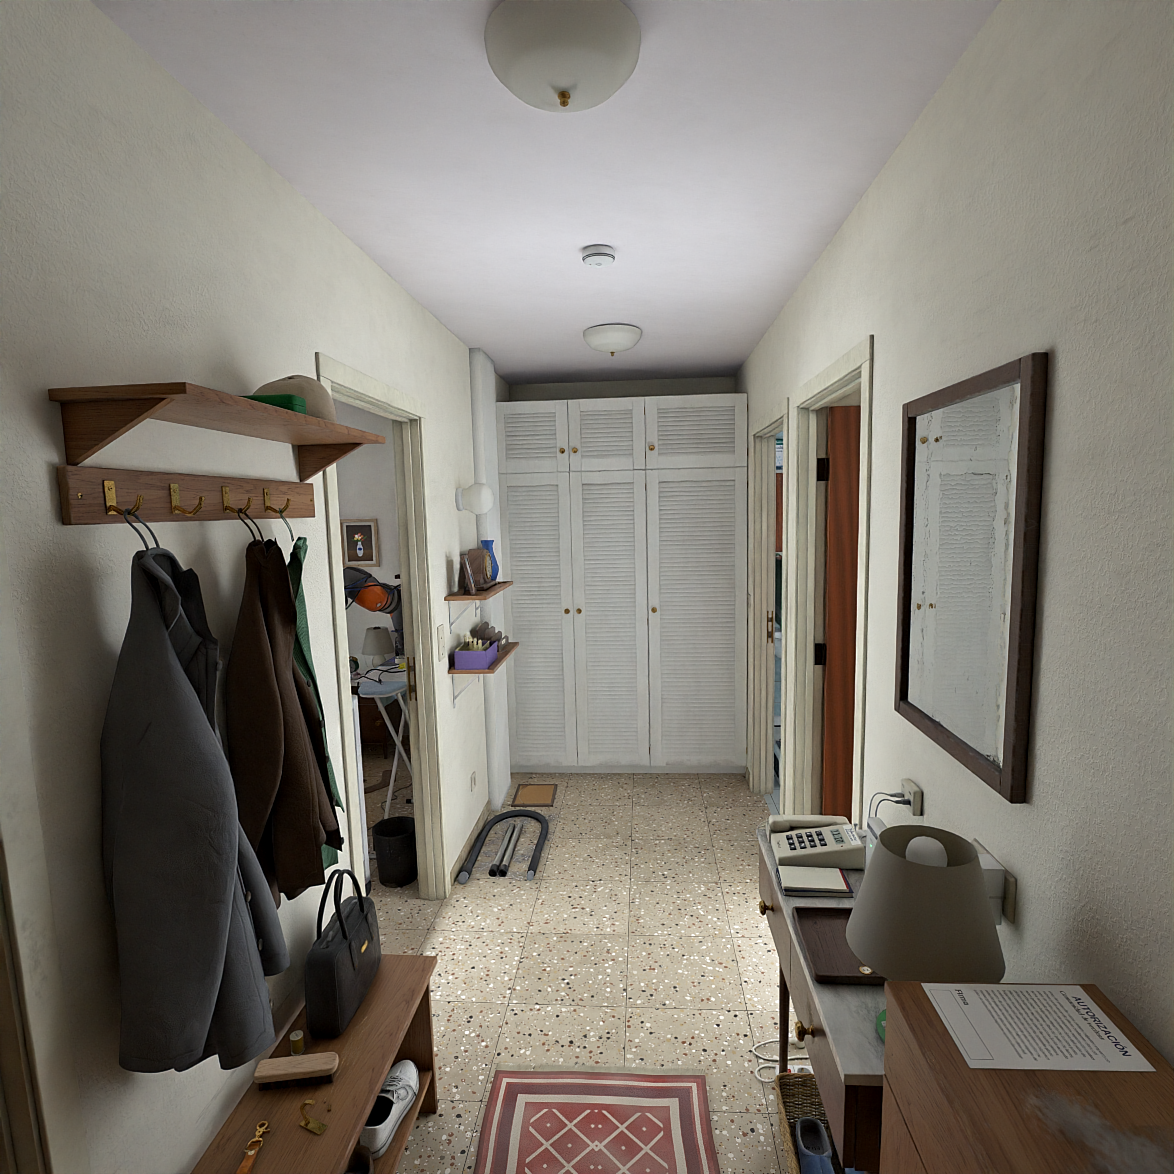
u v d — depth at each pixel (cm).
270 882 146.8
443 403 311.0
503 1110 190.9
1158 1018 83.5
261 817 140.3
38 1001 97.1
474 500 325.7
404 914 288.8
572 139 157.8
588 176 175.8
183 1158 128.4
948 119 136.6
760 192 187.1
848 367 202.8
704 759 426.4
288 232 174.1
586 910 288.7
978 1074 79.1
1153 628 84.0
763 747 396.3
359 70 130.7
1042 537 107.6
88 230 109.9
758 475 379.2
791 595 286.6
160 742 108.4
